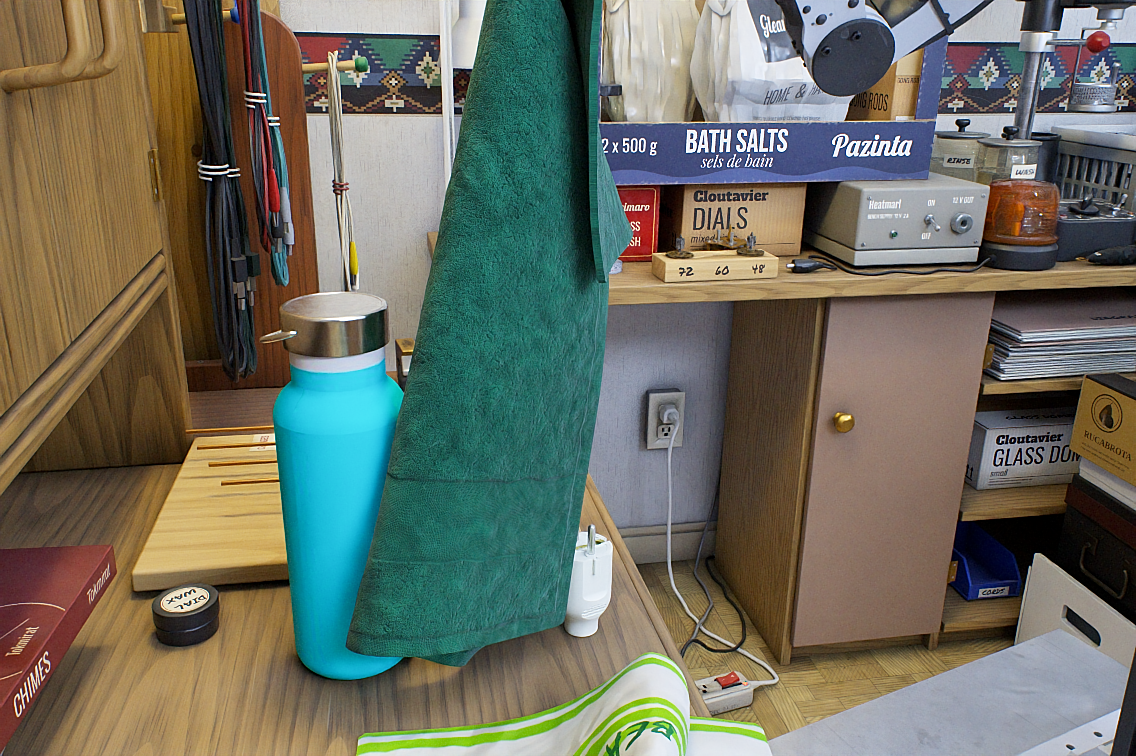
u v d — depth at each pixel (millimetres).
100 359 580
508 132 471
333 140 987
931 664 1704
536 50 464
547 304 501
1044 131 1868
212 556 647
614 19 1509
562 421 530
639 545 1991
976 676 909
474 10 1470
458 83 1630
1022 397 1834
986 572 1872
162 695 544
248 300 964
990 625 1737
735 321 1817
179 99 1000
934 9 657
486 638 527
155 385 805
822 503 1574
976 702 873
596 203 481
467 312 484
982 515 1653
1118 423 1494
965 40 1778
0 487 423
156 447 822
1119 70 1857
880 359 1507
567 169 487
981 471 1712
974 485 1729
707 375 1901
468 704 539
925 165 1477
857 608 1659
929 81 1434
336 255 1685
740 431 1819
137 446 819
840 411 1524
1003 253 1448
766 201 1487
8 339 442
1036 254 1439
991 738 829
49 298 499
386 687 552
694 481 1974
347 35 1573
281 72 964
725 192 1468
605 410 1883
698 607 1857
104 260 602
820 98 1436
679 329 1857
